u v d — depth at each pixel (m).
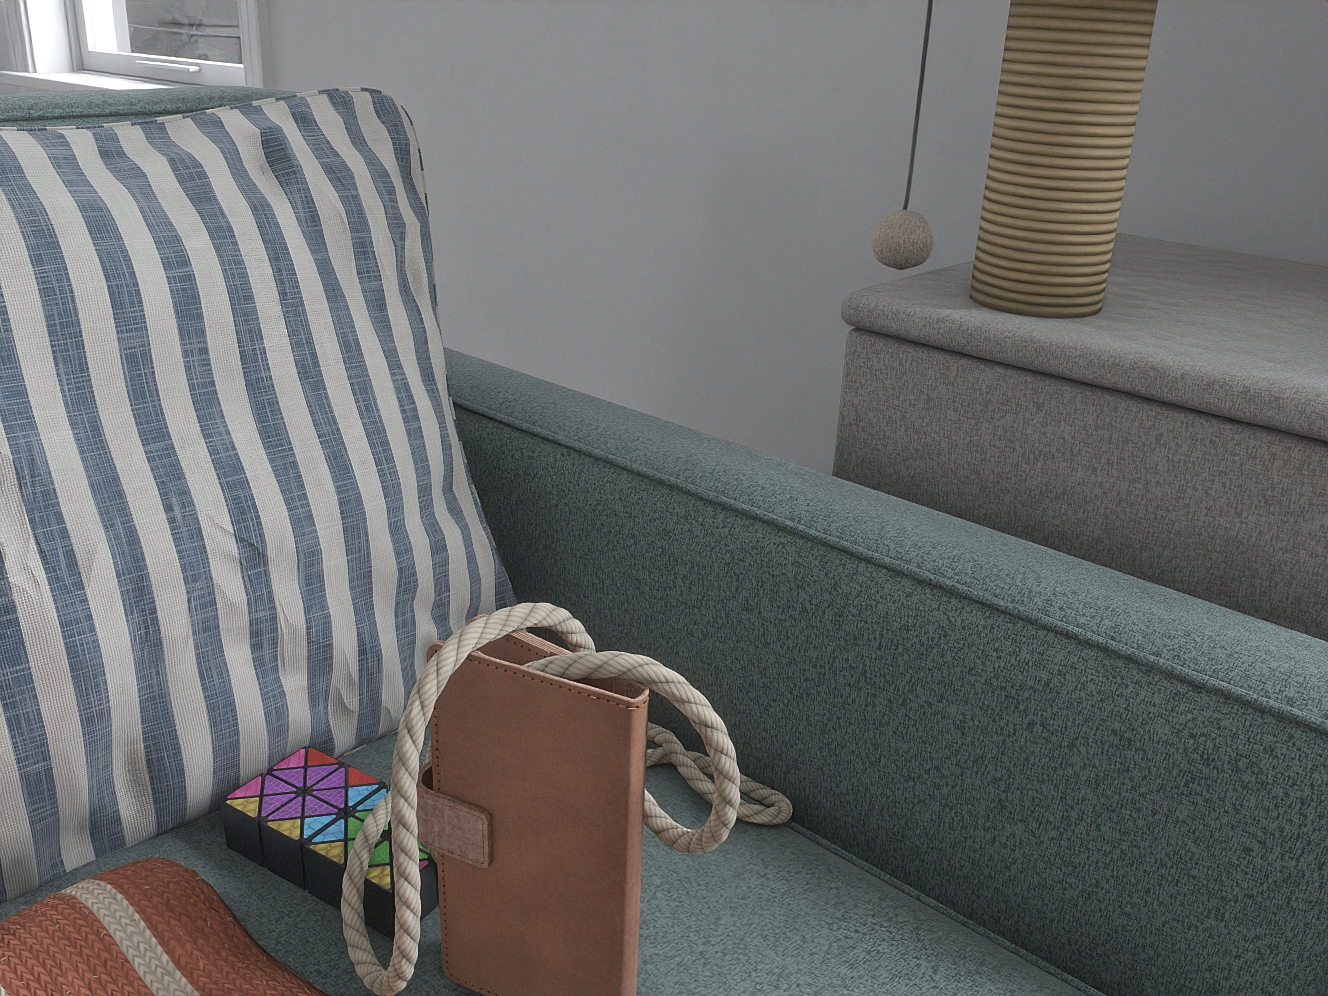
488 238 1.613
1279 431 0.584
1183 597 0.574
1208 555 0.620
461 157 1.605
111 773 0.591
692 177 1.344
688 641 0.723
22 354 0.544
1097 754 0.555
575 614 0.794
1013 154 0.660
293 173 0.663
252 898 0.581
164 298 0.581
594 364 1.539
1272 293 0.778
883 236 0.786
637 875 0.470
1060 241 0.661
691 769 0.675
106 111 0.704
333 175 0.683
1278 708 0.503
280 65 1.837
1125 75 0.630
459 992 0.537
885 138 1.165
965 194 1.124
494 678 0.458
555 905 0.489
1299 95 0.910
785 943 0.575
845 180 1.209
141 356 0.577
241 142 0.660
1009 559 0.606
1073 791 0.569
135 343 0.574
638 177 1.399
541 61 1.454
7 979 0.471
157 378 0.583
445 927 0.525
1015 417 0.675
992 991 0.553
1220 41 0.938
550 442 0.784
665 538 0.718
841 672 0.647
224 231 0.612
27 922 0.494
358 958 0.516
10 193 0.557
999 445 0.686
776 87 1.235
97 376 0.566
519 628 0.473
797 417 1.336
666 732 0.710
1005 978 0.563
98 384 0.567
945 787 0.620
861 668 0.637
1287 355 0.626
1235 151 0.953
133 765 0.597
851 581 0.634
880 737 0.641
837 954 0.569
